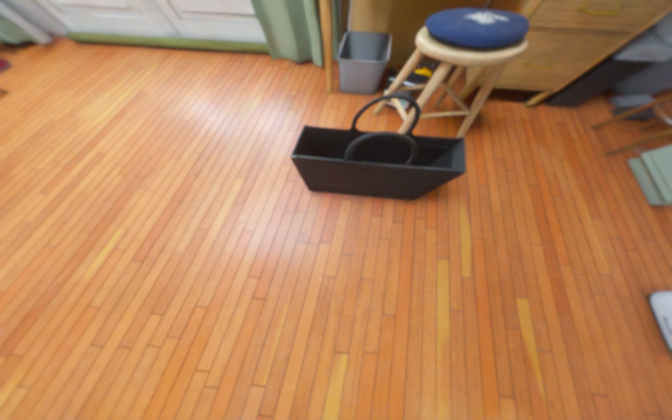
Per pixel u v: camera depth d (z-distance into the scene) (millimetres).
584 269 705
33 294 660
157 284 675
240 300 655
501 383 566
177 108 1051
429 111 1051
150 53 1270
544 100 1086
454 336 615
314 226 768
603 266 708
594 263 712
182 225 768
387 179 606
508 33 512
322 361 586
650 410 543
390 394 555
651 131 994
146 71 1188
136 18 1194
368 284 678
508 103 1079
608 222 781
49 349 596
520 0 709
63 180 854
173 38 1232
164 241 740
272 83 1145
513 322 631
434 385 563
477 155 923
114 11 1176
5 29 1194
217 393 554
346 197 824
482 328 624
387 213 793
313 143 653
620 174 880
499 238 751
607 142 961
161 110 1044
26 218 777
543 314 641
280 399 549
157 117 1023
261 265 704
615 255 725
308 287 674
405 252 726
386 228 766
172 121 1009
